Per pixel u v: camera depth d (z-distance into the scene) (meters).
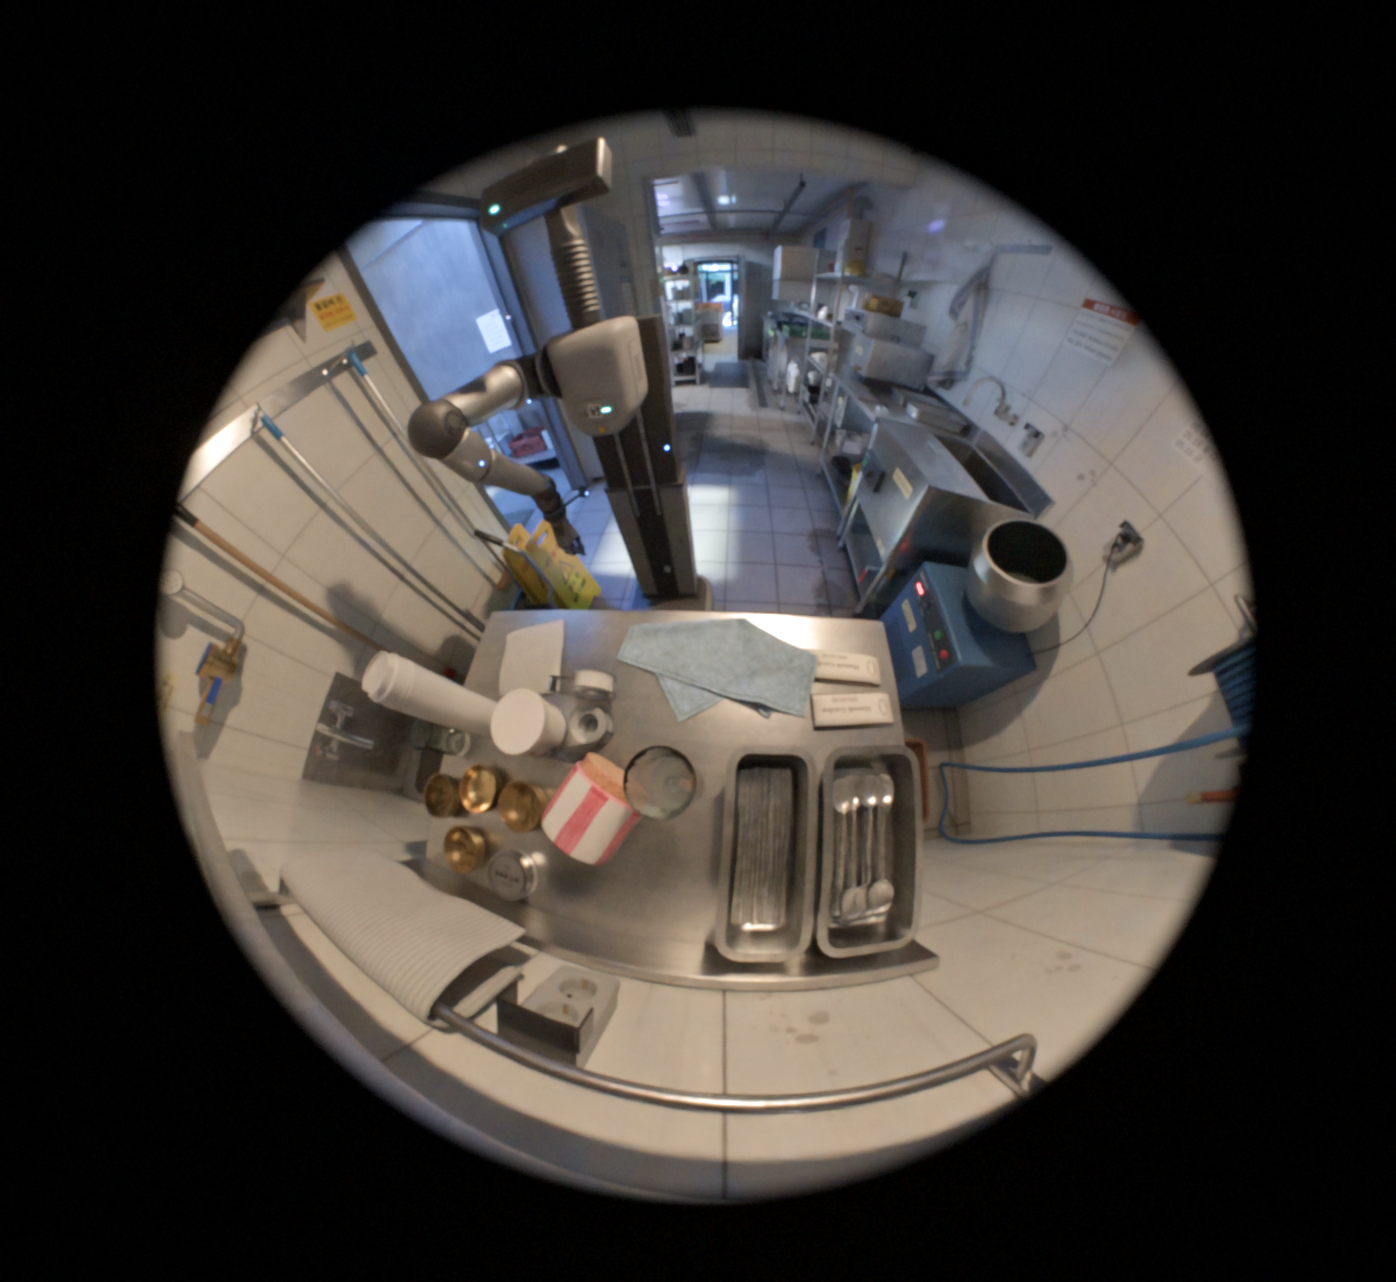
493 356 1.636
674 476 0.779
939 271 0.639
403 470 0.694
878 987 0.204
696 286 4.836
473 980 0.145
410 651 0.871
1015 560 0.734
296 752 0.400
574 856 0.295
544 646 0.540
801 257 1.572
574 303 0.282
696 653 0.519
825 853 0.317
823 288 1.857
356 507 0.553
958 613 0.861
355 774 0.591
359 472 0.526
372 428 0.512
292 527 0.358
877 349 0.986
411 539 0.812
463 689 0.371
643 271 1.183
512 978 0.168
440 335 1.291
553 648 0.536
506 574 1.377
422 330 1.182
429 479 0.825
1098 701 0.489
